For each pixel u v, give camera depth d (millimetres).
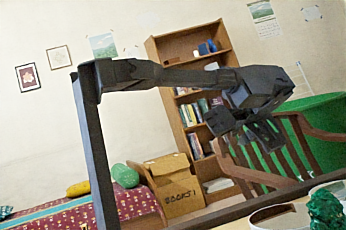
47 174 3255
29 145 3300
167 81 501
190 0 3797
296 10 3886
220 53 3456
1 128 3312
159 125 3455
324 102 1665
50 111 3390
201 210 2949
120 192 2579
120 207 2478
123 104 3470
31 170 3251
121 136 3397
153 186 2546
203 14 3773
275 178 1083
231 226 762
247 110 622
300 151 1690
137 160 3359
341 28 3886
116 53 3583
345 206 626
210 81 522
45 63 3493
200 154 3172
